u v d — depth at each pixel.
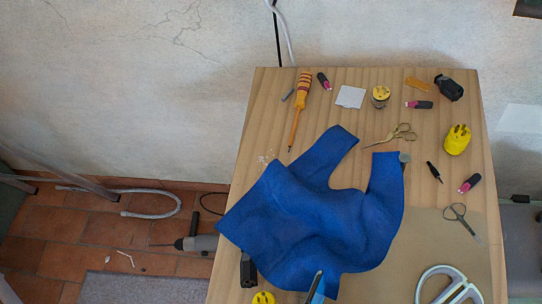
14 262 1.674
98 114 1.333
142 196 1.757
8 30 1.031
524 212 0.997
